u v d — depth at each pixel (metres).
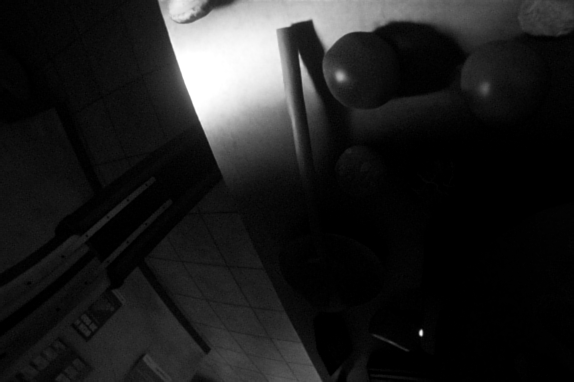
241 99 0.290
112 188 0.564
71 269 0.429
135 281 2.163
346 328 0.402
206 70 0.288
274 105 0.281
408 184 0.270
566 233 0.137
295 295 0.400
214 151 0.330
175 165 0.701
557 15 0.142
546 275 0.130
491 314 0.143
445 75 0.214
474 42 0.192
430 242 0.262
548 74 0.147
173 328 2.400
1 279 0.367
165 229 0.625
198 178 0.740
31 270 0.386
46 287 0.391
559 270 0.078
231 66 0.277
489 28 0.183
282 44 0.233
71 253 0.435
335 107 0.262
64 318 0.394
